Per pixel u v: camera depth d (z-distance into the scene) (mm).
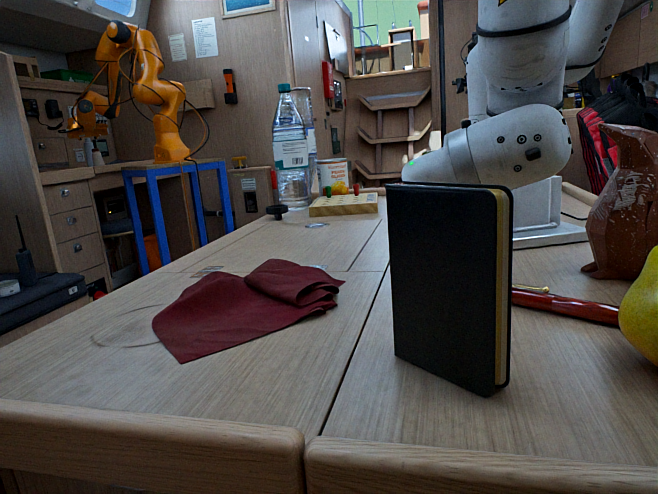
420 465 219
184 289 560
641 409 269
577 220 770
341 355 369
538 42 385
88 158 2509
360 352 372
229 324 450
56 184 1941
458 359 305
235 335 423
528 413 275
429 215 299
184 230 2959
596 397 285
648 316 286
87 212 2108
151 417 268
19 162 1764
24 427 283
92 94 2244
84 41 2625
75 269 2032
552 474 204
